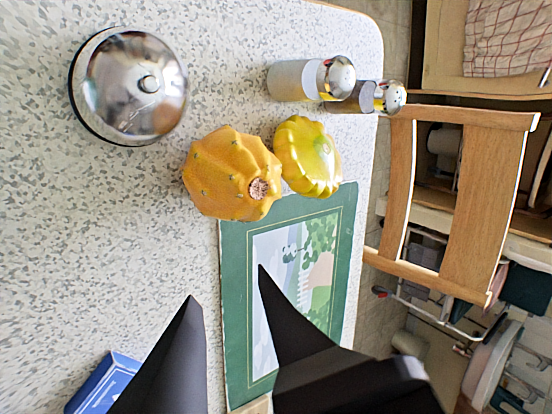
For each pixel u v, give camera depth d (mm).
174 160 256
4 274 202
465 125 551
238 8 251
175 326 117
